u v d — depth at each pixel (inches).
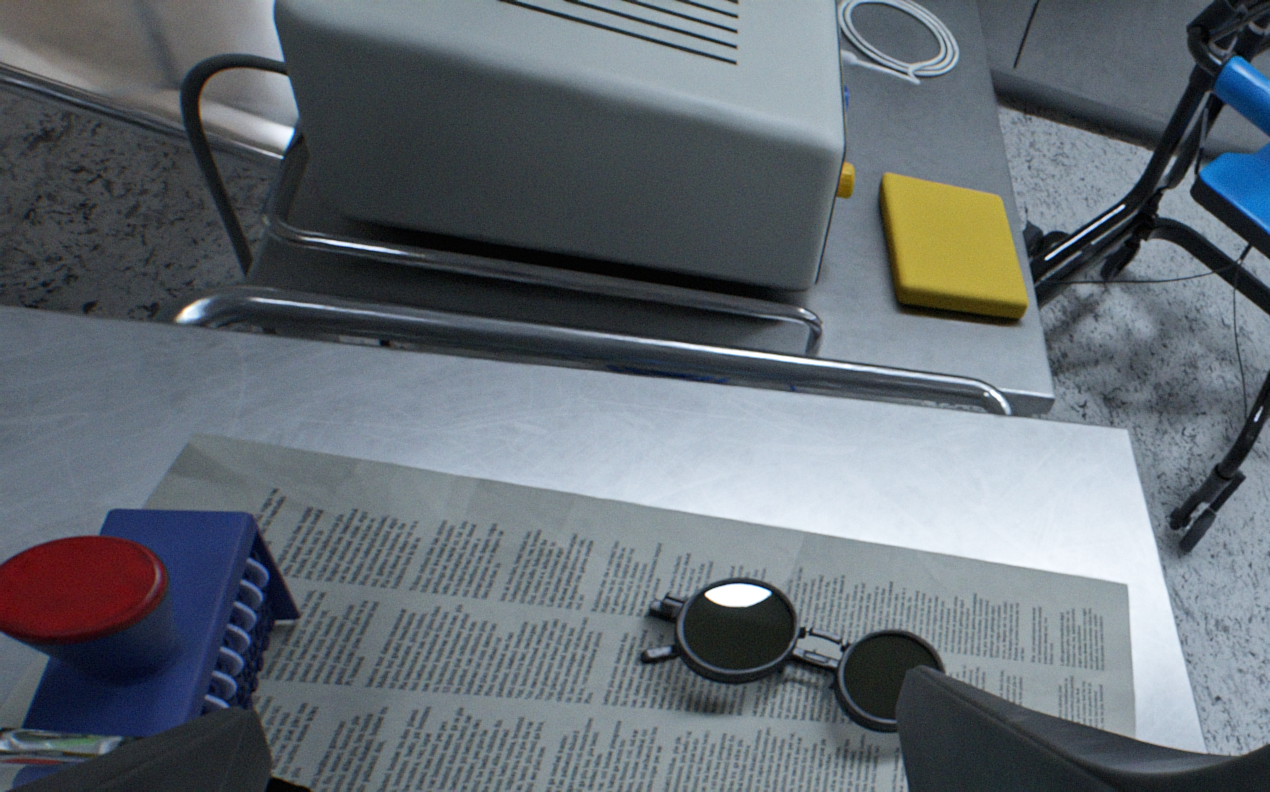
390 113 18.36
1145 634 21.82
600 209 21.22
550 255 22.64
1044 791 4.01
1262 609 72.16
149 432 14.80
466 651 15.17
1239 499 77.89
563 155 19.95
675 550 17.69
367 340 51.55
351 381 16.65
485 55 18.13
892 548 19.90
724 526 18.41
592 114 19.38
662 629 16.78
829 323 25.56
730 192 21.69
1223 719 64.63
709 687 16.61
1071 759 3.88
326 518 15.28
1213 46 58.70
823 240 23.82
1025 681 19.64
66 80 34.38
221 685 11.90
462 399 17.39
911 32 35.32
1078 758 3.85
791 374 23.39
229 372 15.81
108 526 11.44
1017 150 90.71
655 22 20.71
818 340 24.17
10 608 9.40
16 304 44.78
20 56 34.09
